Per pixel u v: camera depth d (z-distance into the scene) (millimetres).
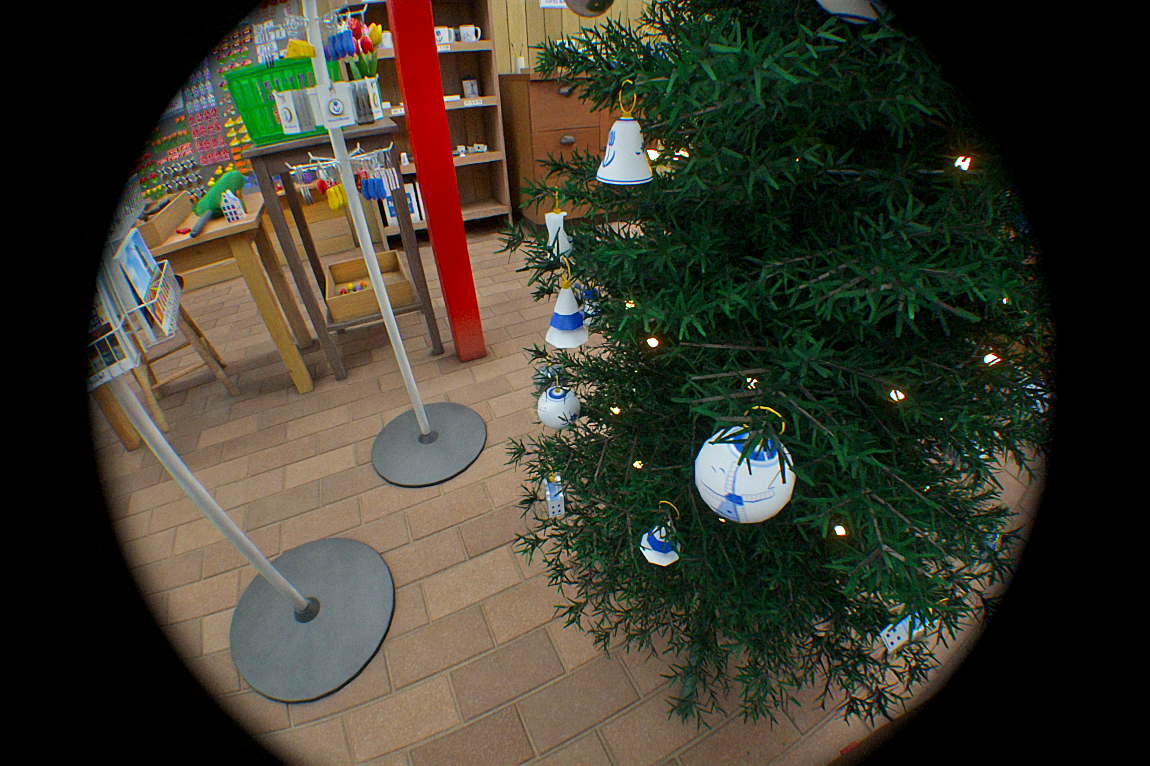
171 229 1067
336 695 711
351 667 744
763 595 433
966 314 159
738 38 208
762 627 424
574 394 529
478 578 912
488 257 2376
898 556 215
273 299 1257
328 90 627
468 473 1149
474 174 2676
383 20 1987
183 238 1009
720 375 286
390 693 723
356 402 1400
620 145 297
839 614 438
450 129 2461
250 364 1599
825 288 197
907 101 197
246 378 1525
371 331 1766
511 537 992
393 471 1140
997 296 212
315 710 684
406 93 1026
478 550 966
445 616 846
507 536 994
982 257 236
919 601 230
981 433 397
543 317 1819
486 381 1471
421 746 652
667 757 638
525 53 2417
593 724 684
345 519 1033
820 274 242
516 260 2330
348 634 792
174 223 1095
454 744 657
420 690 729
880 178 261
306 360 1608
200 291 2219
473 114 2471
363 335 1743
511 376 1490
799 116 268
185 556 925
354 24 1065
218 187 1183
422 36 964
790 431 375
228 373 1554
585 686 735
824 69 210
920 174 231
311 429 1297
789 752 621
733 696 707
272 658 741
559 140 2297
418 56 987
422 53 987
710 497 244
